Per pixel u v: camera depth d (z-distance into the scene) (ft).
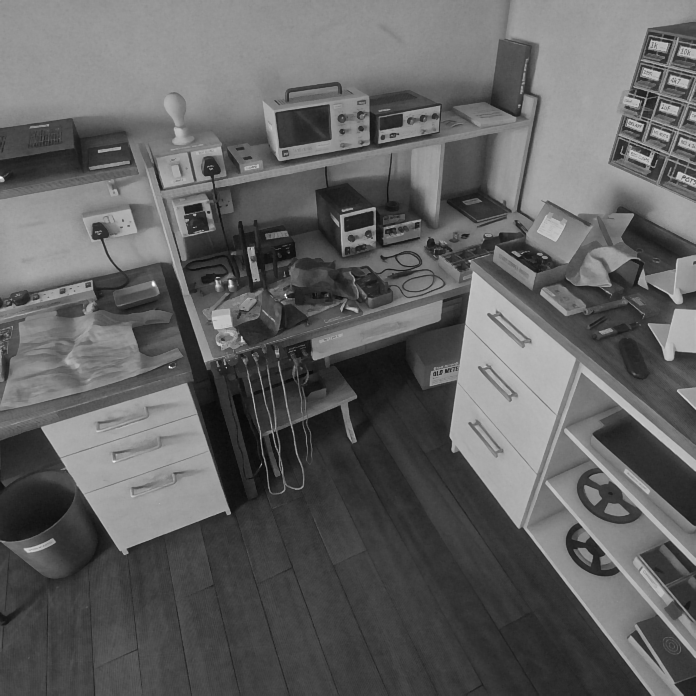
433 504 6.272
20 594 5.596
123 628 5.296
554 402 4.440
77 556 5.640
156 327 5.166
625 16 4.772
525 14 5.856
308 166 5.261
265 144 5.691
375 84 5.936
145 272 5.965
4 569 5.817
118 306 5.302
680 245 4.857
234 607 5.421
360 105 5.141
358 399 7.644
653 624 4.686
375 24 5.552
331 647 5.099
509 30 6.150
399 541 5.922
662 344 3.869
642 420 3.674
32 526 5.847
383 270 5.816
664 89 4.165
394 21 5.613
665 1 4.406
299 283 5.432
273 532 6.058
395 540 5.933
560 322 4.189
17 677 4.984
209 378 7.146
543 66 5.829
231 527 6.125
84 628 5.308
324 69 5.611
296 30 5.276
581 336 4.047
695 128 4.104
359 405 7.553
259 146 5.649
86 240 5.649
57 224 5.434
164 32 4.834
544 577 5.556
